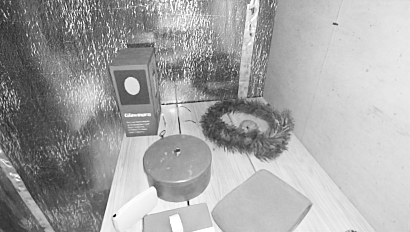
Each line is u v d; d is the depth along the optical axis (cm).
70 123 103.0
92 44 86.7
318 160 73.0
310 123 75.5
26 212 127.9
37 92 92.8
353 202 59.7
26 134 102.1
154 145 66.9
